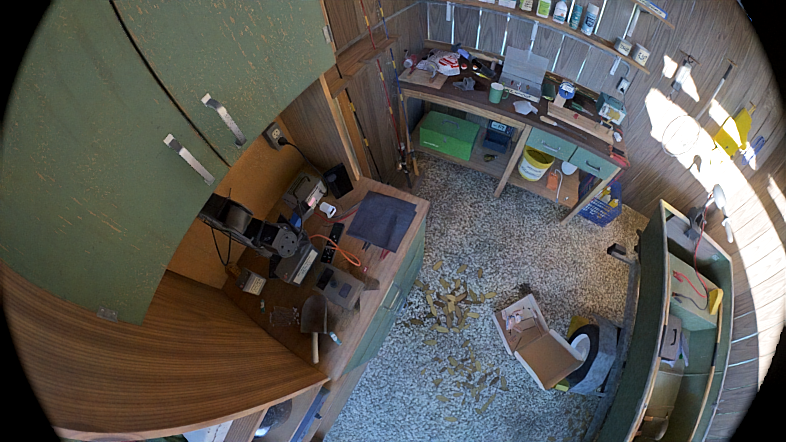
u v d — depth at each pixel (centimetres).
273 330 71.6
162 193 25.2
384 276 78.2
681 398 44.3
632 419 41.6
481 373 130.0
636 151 126.5
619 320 126.7
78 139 9.8
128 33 10.7
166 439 18.2
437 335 145.5
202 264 68.3
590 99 121.1
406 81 134.4
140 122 18.3
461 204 188.9
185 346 30.4
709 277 69.0
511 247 168.2
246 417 31.5
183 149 24.3
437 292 159.1
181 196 28.7
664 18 37.7
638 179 141.8
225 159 34.7
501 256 165.9
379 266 79.9
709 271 70.7
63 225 9.4
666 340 62.6
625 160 94.7
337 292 71.3
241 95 32.4
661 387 60.1
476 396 122.8
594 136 104.8
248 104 34.5
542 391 116.3
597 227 165.7
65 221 9.7
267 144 80.4
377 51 93.0
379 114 151.6
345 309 74.0
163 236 27.0
